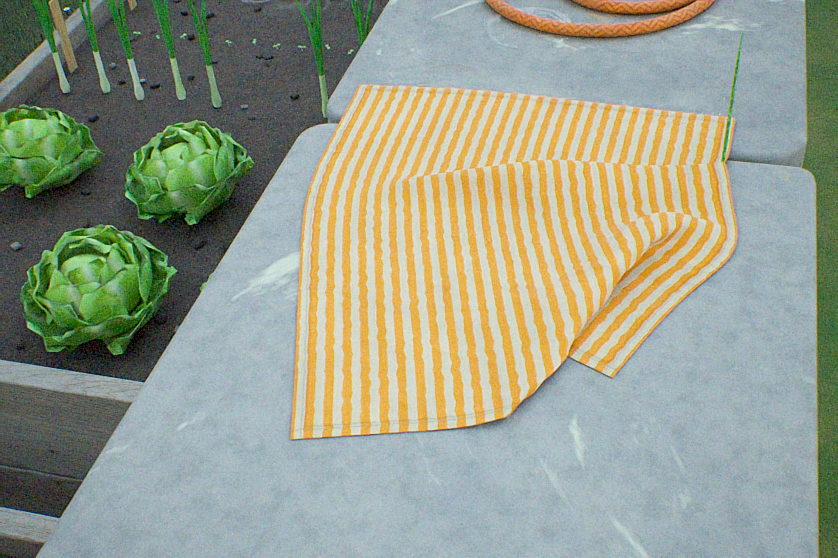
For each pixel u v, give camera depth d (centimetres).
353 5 157.0
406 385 69.3
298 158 89.9
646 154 87.0
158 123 171.4
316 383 69.9
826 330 196.7
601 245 76.9
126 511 63.2
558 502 61.8
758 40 100.0
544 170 82.8
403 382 69.5
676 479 62.5
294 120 169.4
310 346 72.6
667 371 69.0
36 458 132.8
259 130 168.3
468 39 103.5
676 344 70.8
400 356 71.3
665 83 95.3
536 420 66.6
